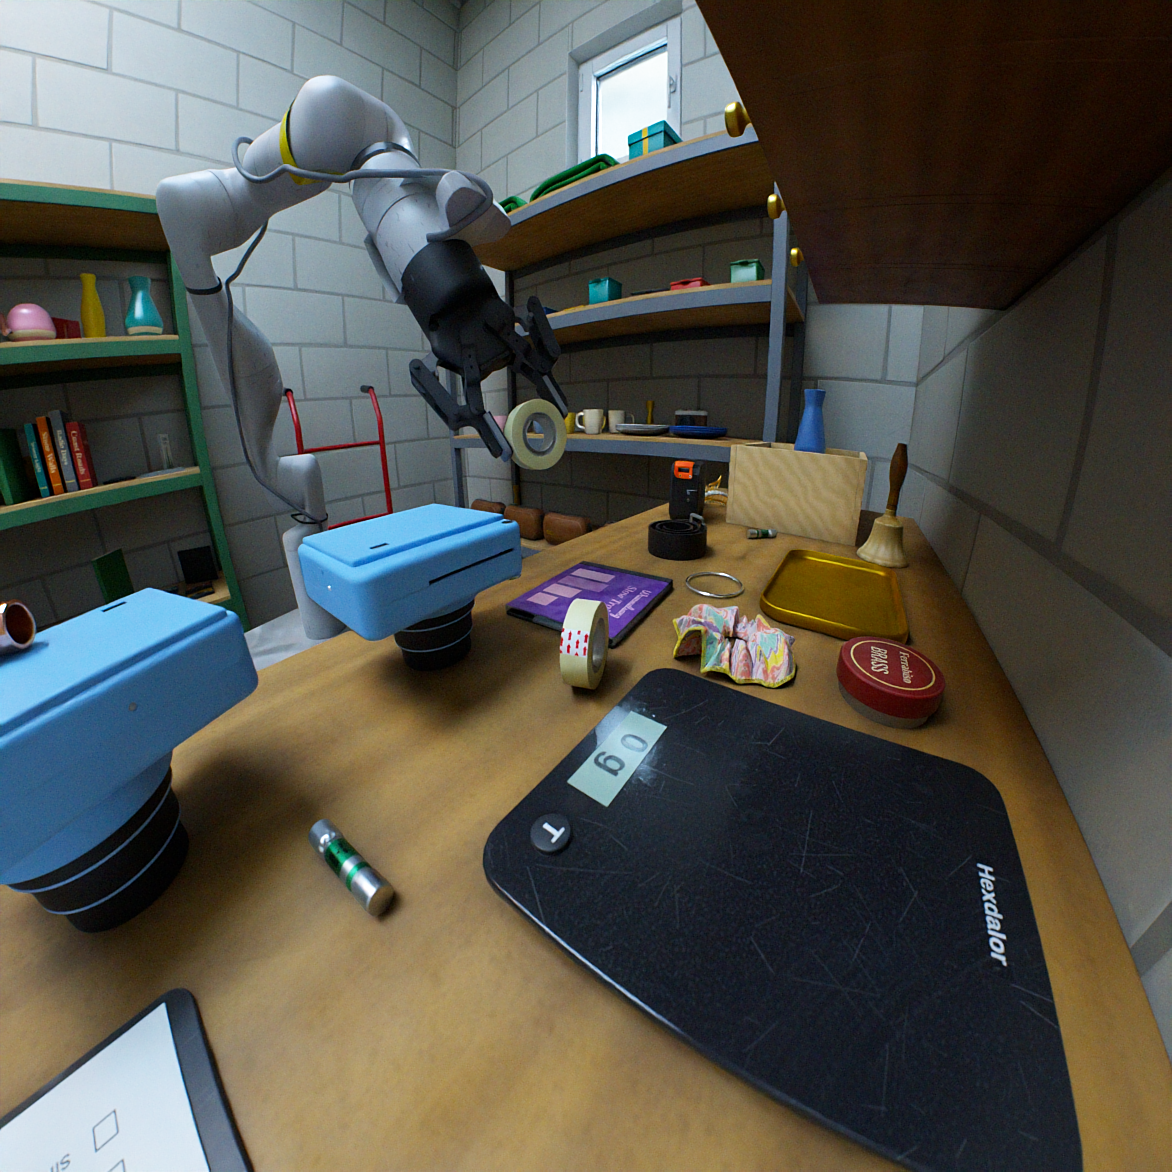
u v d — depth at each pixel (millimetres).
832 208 242
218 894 117
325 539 232
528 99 1464
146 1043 65
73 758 76
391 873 144
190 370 866
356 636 325
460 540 241
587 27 1214
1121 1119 51
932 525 663
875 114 145
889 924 110
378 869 144
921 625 356
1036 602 247
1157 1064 57
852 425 1188
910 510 941
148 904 102
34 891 67
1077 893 114
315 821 159
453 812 176
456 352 297
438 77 1555
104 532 931
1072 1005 81
